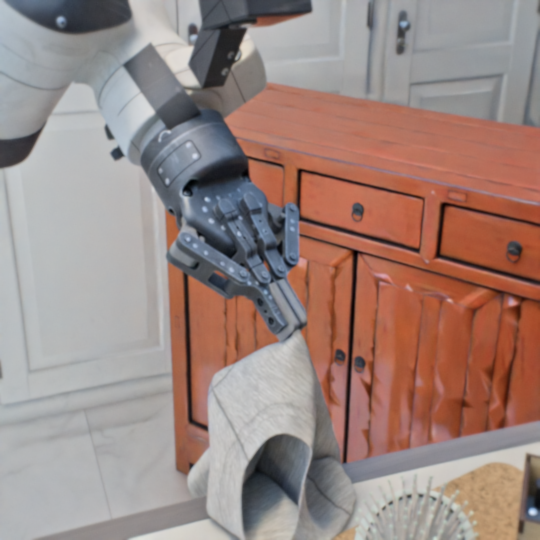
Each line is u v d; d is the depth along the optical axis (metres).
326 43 2.270
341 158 1.618
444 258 1.563
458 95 2.476
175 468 2.237
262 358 0.625
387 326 1.688
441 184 1.503
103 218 2.246
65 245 2.239
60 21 0.579
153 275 2.369
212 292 1.940
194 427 2.124
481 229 1.497
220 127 0.640
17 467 2.243
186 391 2.096
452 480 0.678
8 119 0.628
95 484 2.182
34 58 0.591
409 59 2.373
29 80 0.604
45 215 2.189
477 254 1.518
